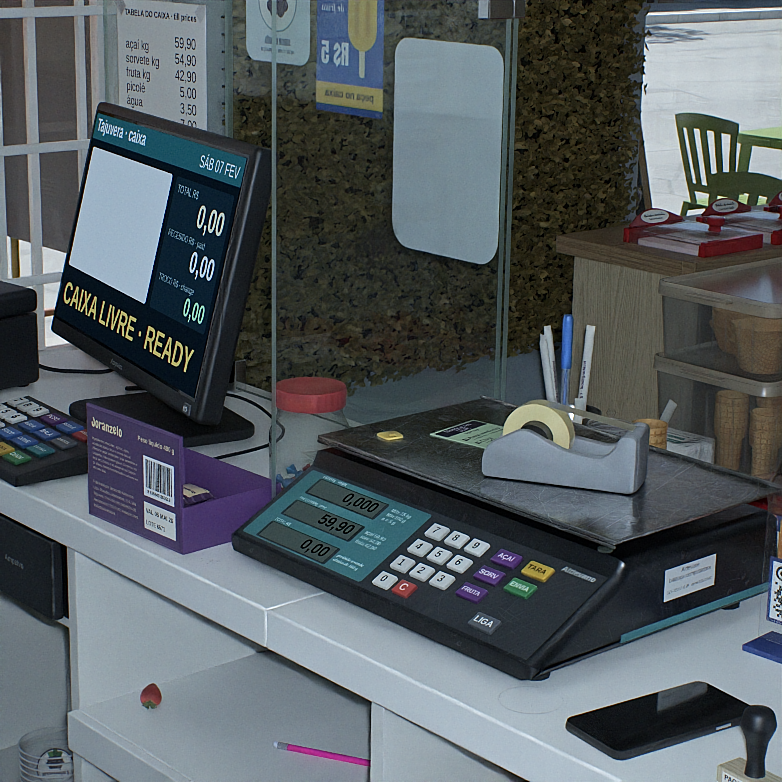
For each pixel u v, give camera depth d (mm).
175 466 1834
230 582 1780
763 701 1536
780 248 3018
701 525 1670
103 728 2007
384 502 1781
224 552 1861
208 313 2039
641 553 1600
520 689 1550
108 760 1991
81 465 2086
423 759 1683
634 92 3442
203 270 2065
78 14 2644
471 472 1758
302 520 1803
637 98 3391
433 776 1697
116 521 1930
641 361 3004
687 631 1681
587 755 1433
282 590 1762
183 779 1895
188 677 2142
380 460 1801
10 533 2084
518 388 3400
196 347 2055
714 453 2917
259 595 1748
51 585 2031
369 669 1608
